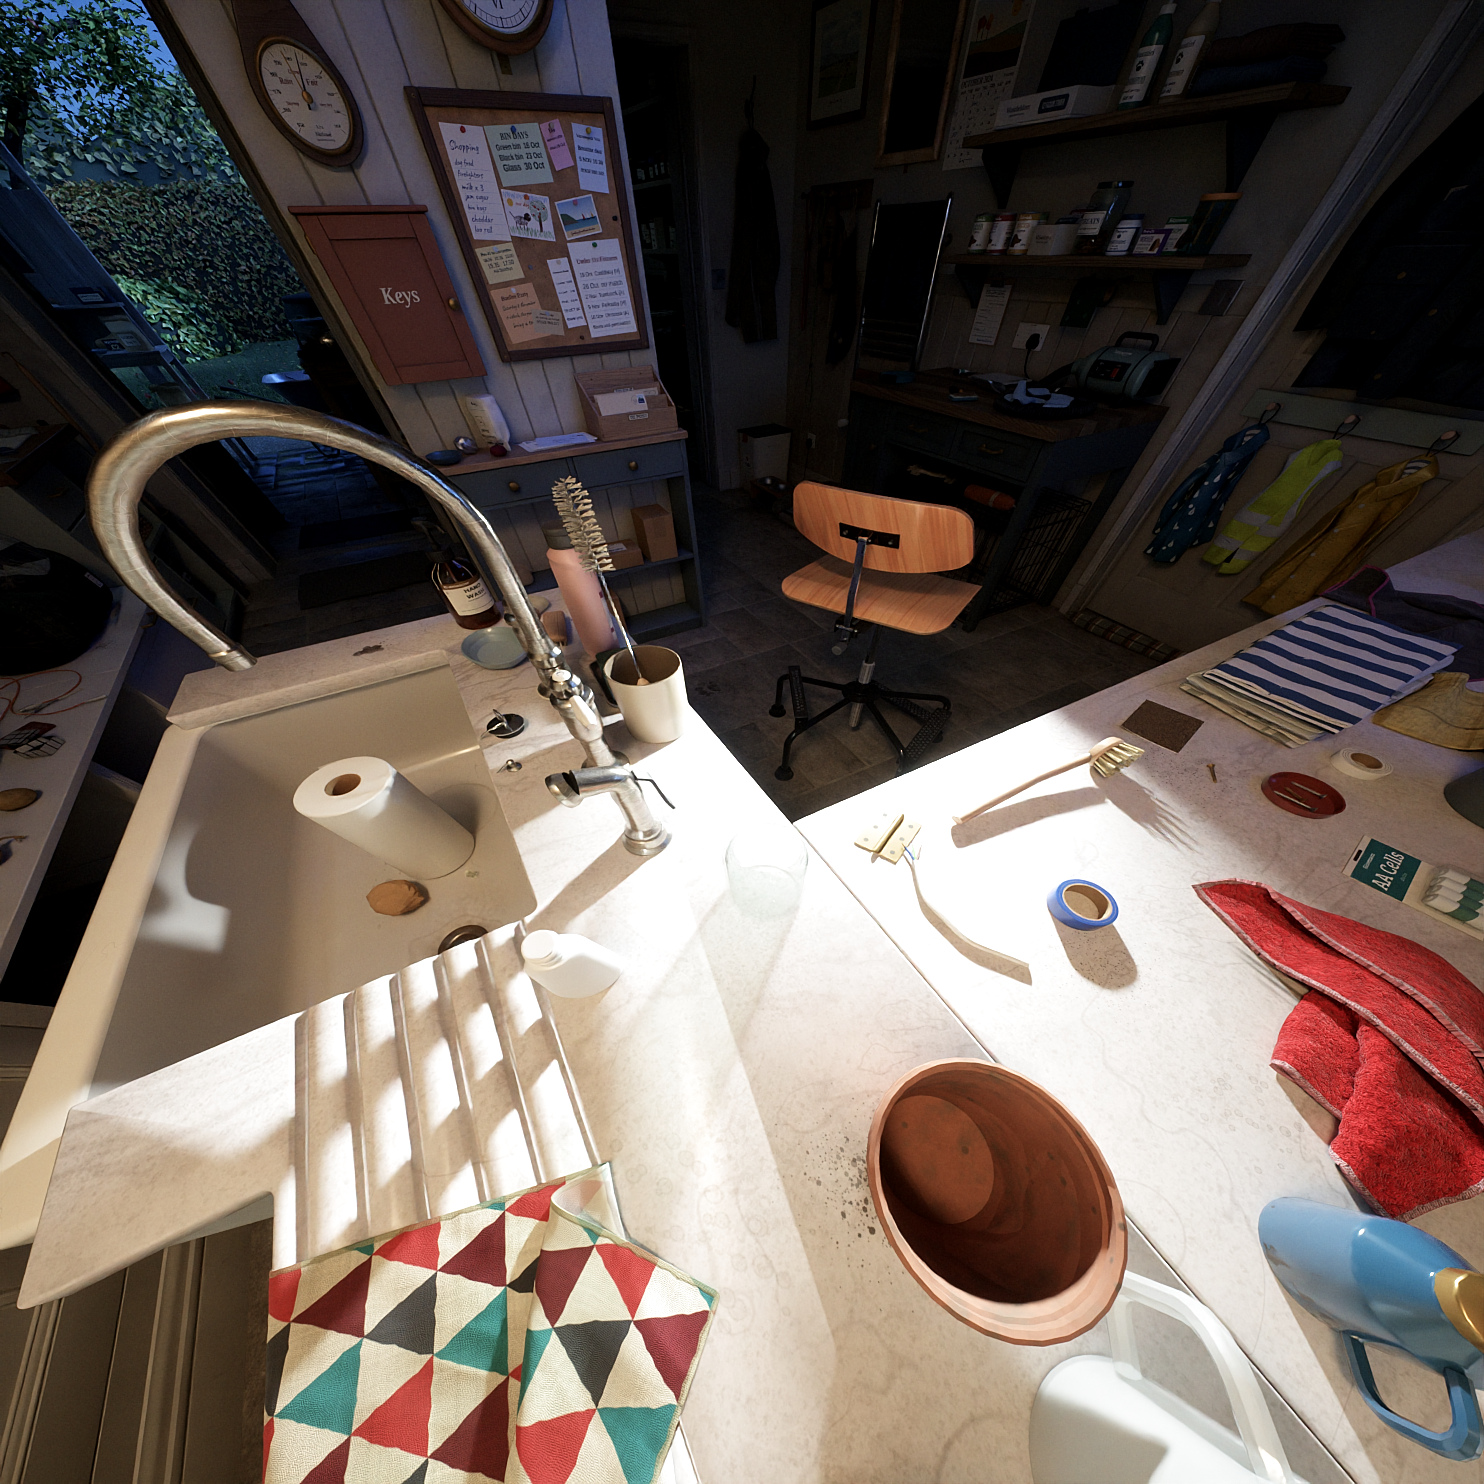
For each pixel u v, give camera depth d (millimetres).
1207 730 605
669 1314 283
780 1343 278
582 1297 286
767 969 420
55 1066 406
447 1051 385
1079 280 1731
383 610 2561
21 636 1365
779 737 1851
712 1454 253
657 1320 281
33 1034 820
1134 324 1712
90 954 471
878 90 2036
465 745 924
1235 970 411
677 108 2275
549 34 1078
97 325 3621
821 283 2701
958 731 1852
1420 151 1203
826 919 449
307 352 2908
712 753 596
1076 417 1644
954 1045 378
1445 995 357
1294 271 1382
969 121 1828
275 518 3345
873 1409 262
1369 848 486
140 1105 363
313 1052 384
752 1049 379
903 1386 267
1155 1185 320
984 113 1782
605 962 374
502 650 749
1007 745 595
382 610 2561
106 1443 672
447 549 705
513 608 471
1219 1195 316
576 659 736
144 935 496
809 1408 263
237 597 2586
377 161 1102
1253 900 447
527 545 1878
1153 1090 355
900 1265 298
